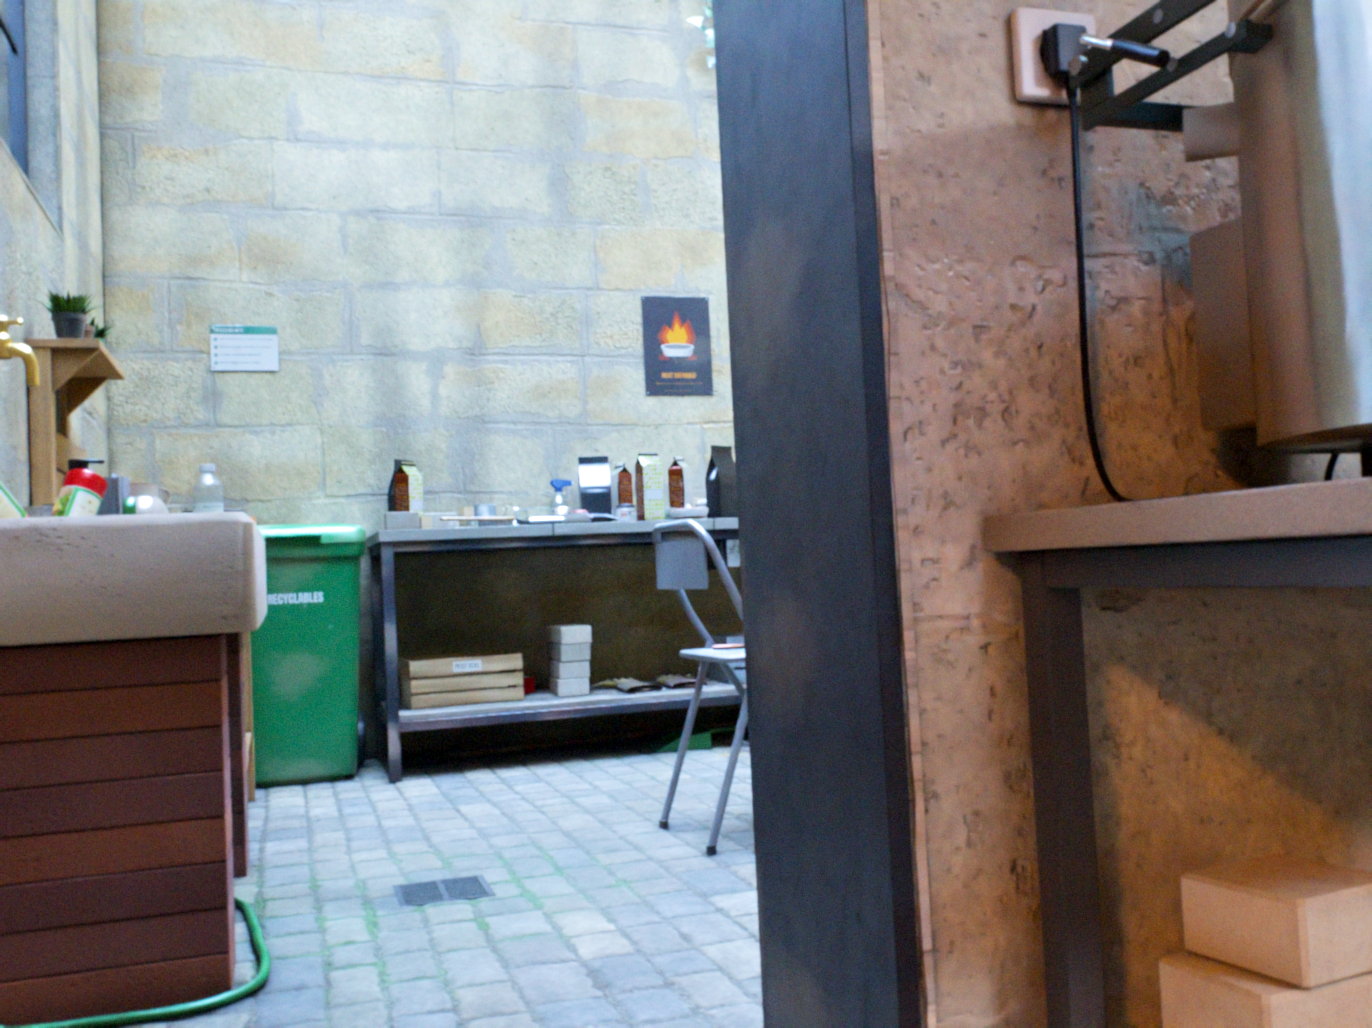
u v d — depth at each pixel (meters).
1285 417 0.831
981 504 1.058
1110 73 0.956
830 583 1.105
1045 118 1.102
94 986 2.001
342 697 4.303
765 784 1.271
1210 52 0.849
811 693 1.152
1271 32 0.824
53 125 3.777
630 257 5.253
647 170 5.299
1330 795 1.156
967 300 1.067
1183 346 1.135
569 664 4.624
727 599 5.296
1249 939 0.937
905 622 1.028
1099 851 1.077
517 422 5.067
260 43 4.841
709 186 5.382
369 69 4.966
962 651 1.045
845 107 1.046
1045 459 1.082
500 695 4.514
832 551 1.098
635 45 5.315
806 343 1.138
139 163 4.684
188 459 4.673
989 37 1.090
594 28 5.264
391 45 4.997
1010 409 1.075
